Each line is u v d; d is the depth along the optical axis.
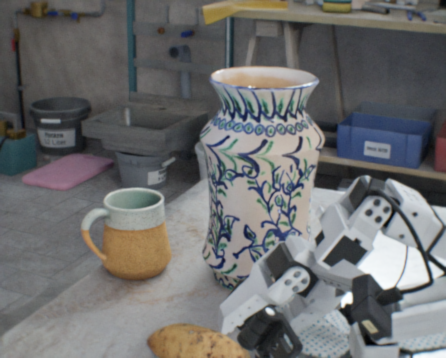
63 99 3.551
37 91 3.742
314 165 0.853
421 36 2.800
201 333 0.718
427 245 0.551
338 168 3.136
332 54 2.804
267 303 0.572
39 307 0.859
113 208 0.896
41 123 3.331
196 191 1.244
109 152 3.452
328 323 0.745
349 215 0.570
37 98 3.756
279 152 0.804
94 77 3.552
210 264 0.892
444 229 0.545
